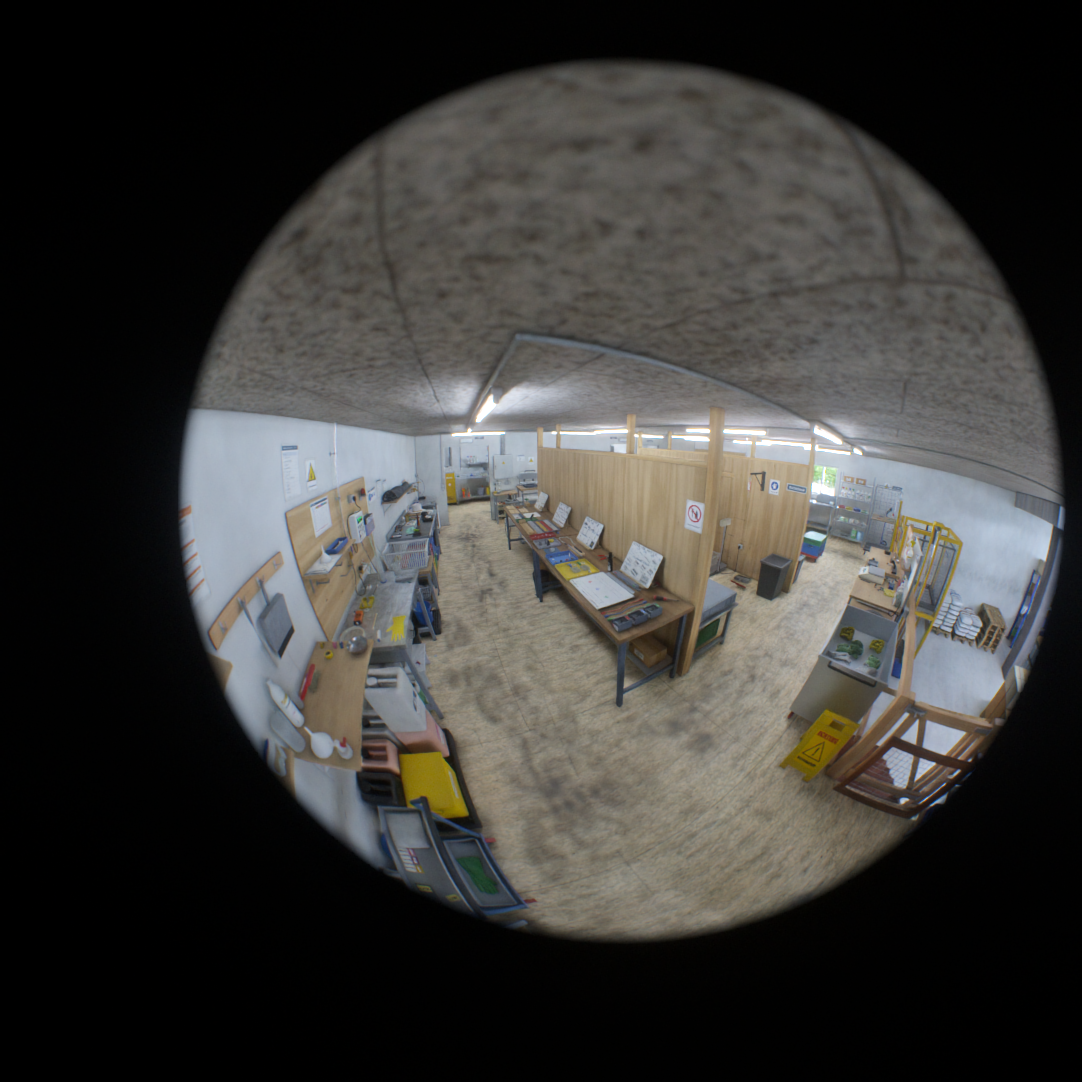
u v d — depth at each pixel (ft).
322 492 3.620
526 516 13.879
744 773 3.455
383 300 0.804
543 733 4.806
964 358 0.492
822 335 1.289
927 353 0.780
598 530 9.986
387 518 9.195
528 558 15.143
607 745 4.643
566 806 2.867
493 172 0.296
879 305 0.680
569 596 11.520
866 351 1.239
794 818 1.755
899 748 1.256
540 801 2.889
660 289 1.182
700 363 2.534
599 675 7.078
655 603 6.216
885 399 2.101
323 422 3.489
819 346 1.476
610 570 8.261
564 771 3.793
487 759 3.667
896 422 2.970
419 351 1.729
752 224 0.543
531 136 0.181
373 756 1.735
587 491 10.833
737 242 0.679
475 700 5.379
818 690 4.156
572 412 7.883
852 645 4.765
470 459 27.817
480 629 8.517
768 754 3.810
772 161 0.206
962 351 0.460
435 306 1.091
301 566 2.370
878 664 3.695
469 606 9.809
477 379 3.114
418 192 0.246
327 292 0.448
